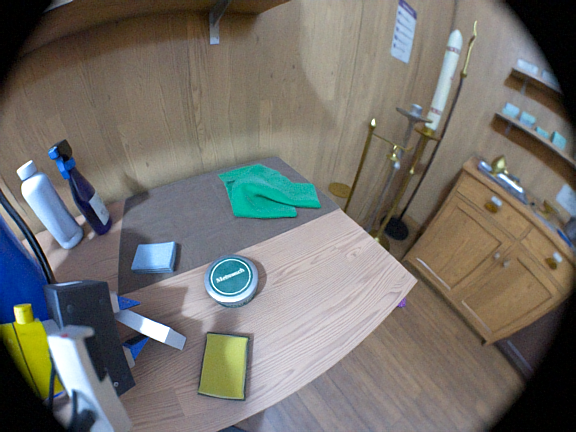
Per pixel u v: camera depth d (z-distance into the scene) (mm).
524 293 473
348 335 233
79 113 264
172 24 269
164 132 421
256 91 486
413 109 620
